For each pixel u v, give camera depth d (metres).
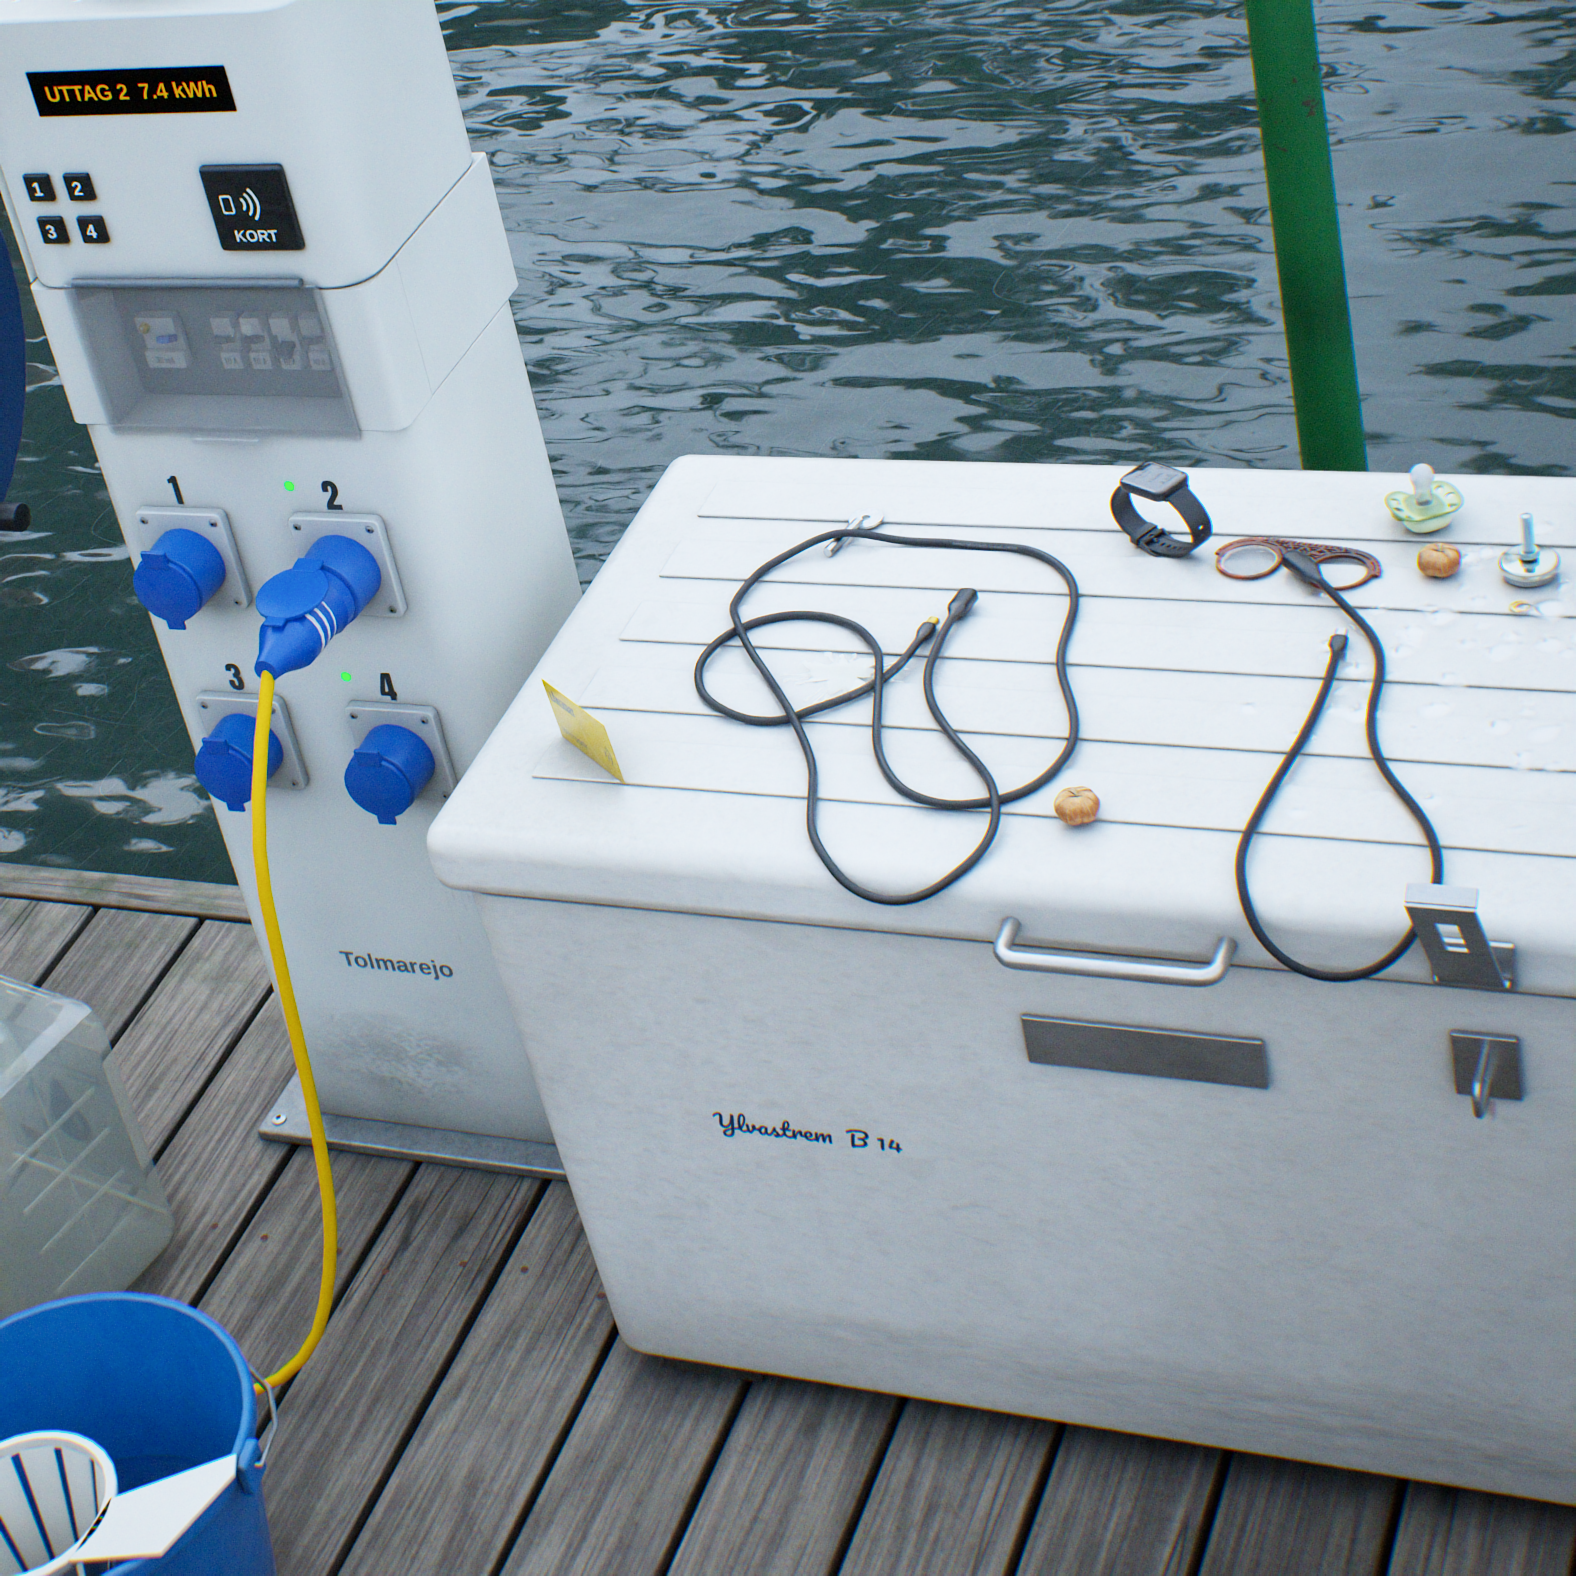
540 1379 2.564
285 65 2.267
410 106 2.396
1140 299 4.762
